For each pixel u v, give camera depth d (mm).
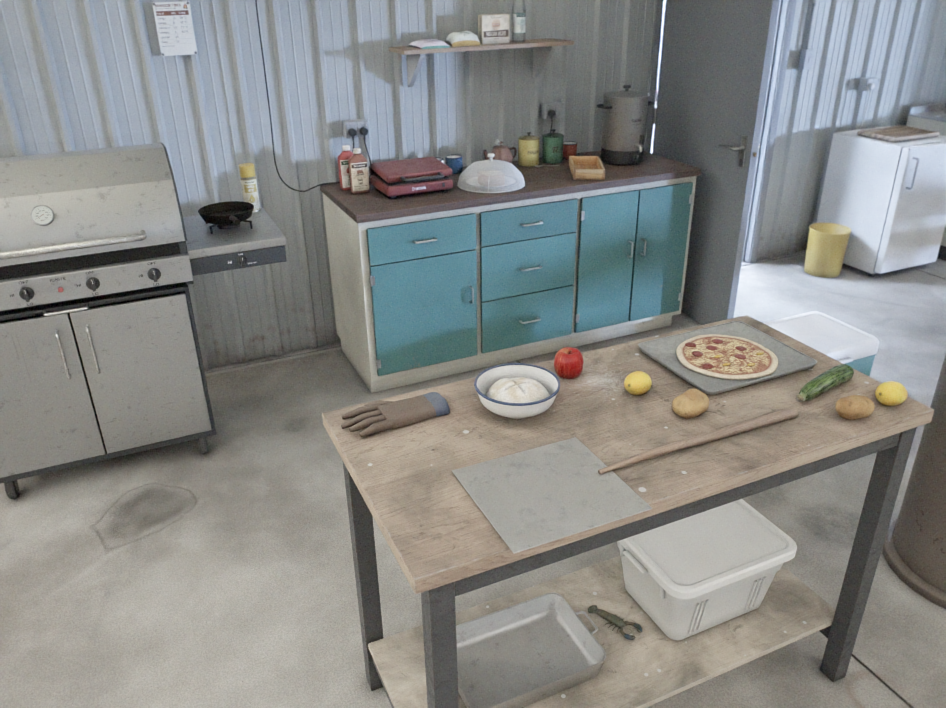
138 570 2615
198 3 3287
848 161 4922
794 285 4854
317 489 3011
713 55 3855
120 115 3334
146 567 2627
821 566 2577
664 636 2078
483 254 3561
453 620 1409
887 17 4914
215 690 2169
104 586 2548
